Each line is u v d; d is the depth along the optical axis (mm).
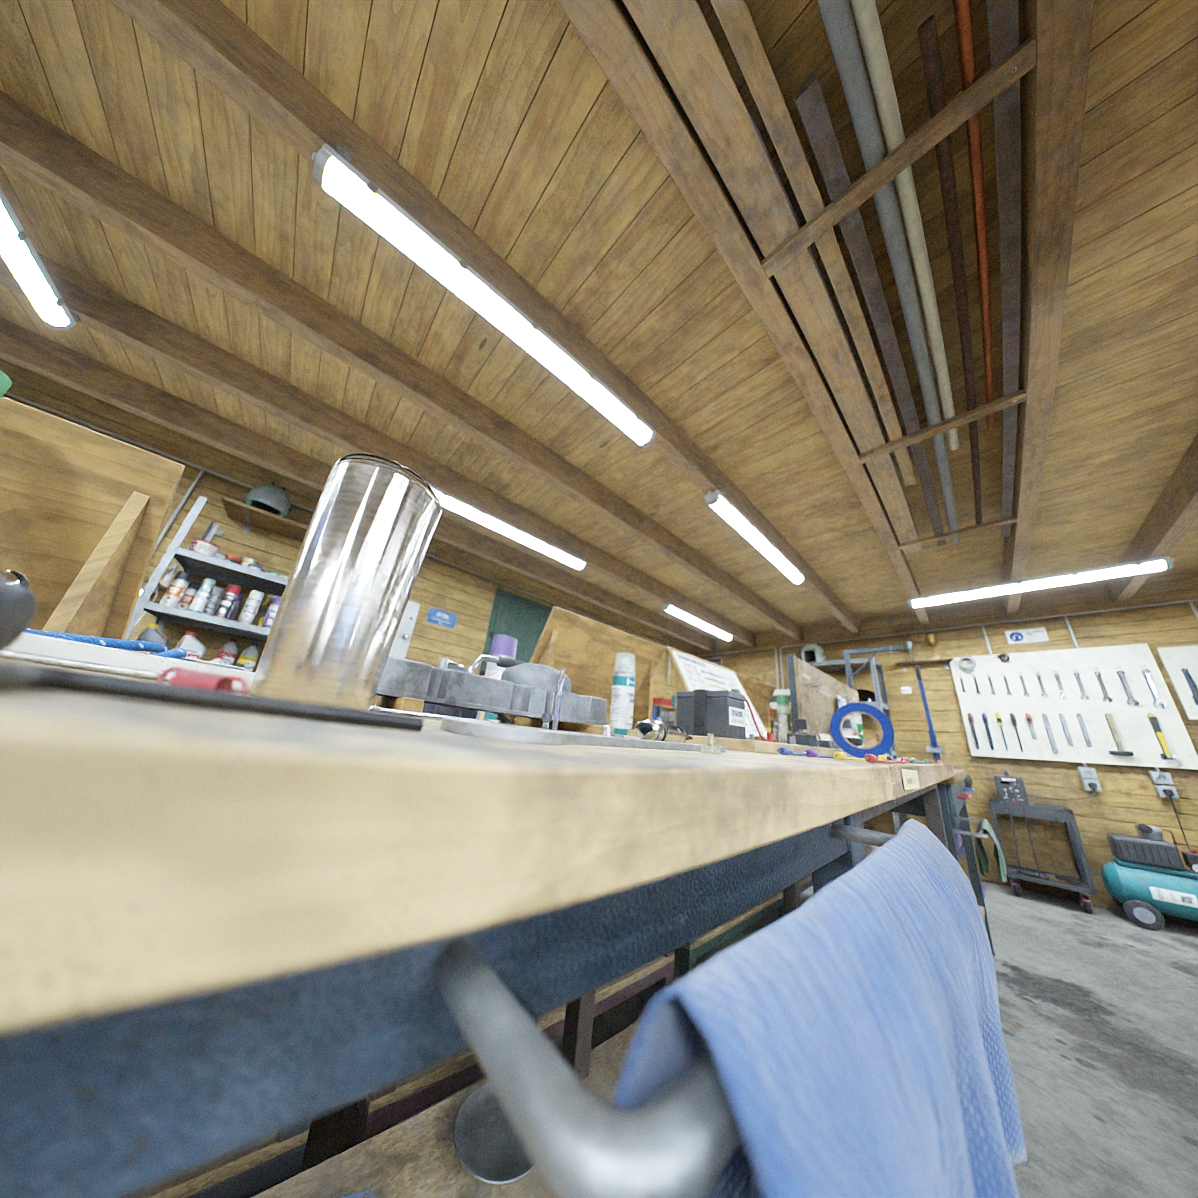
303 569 216
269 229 1034
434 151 854
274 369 1539
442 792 68
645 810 104
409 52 701
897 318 1097
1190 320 946
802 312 1013
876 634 3523
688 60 613
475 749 94
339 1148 585
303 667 198
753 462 1812
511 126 803
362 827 58
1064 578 2063
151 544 459
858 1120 59
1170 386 1128
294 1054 66
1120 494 1625
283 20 662
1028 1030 1014
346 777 58
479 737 151
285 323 1172
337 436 1719
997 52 547
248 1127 59
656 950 138
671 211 931
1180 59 570
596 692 1012
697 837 118
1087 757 2232
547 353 1151
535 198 933
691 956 992
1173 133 651
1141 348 1041
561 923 114
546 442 1849
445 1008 86
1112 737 2175
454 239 958
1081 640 2441
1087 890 1913
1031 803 2264
